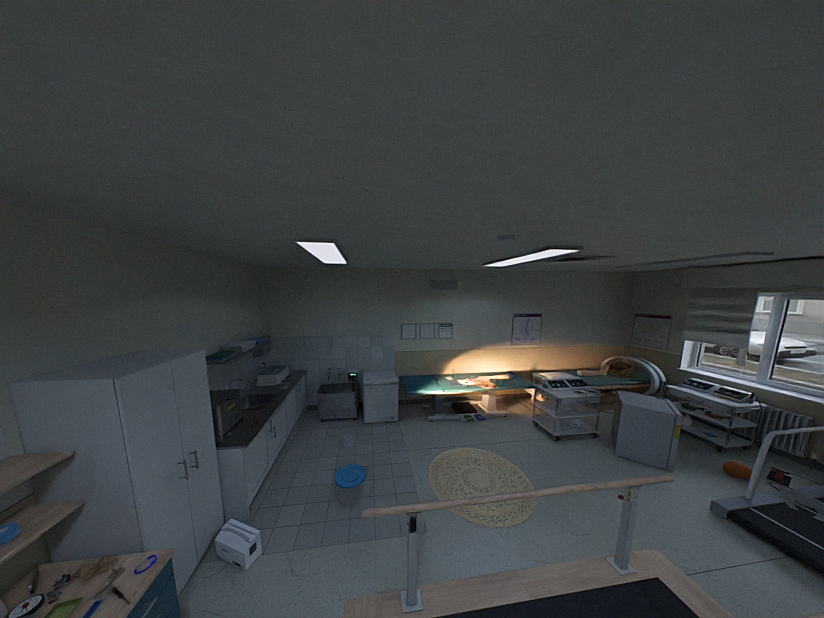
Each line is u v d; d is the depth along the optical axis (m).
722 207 1.101
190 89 0.472
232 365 2.781
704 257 2.493
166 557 1.170
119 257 1.531
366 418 3.401
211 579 1.562
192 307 2.164
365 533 1.864
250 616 1.383
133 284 1.621
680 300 3.654
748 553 1.726
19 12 0.343
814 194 0.957
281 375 3.184
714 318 3.286
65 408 1.091
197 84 0.460
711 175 0.806
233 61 0.415
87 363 1.338
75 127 0.580
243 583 1.541
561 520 1.975
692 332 3.510
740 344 3.059
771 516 1.901
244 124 0.569
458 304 3.933
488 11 0.340
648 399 2.784
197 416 1.611
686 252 2.269
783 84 0.457
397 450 2.856
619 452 2.738
